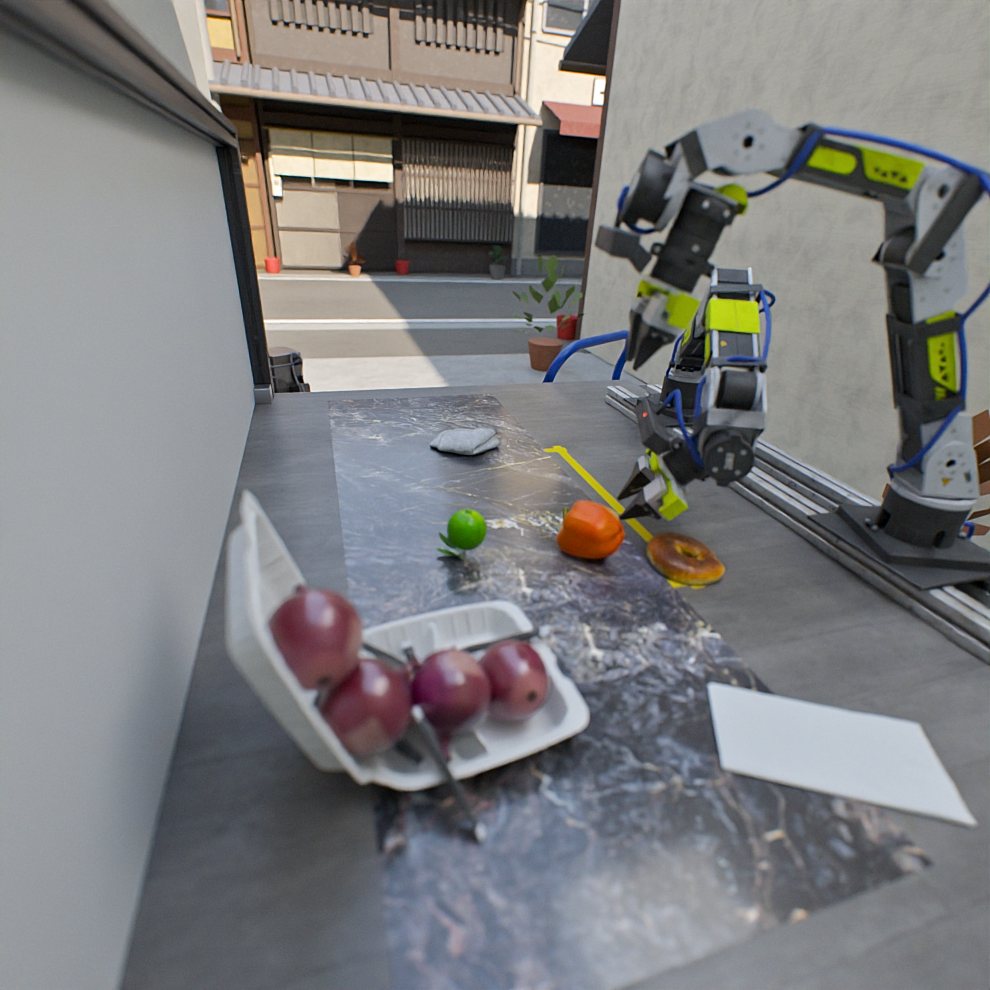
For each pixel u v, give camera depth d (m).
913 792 0.481
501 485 0.976
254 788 0.459
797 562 0.805
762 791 0.478
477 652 0.606
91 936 0.316
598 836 0.437
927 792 0.481
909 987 0.361
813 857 0.431
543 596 0.703
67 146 0.390
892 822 0.459
